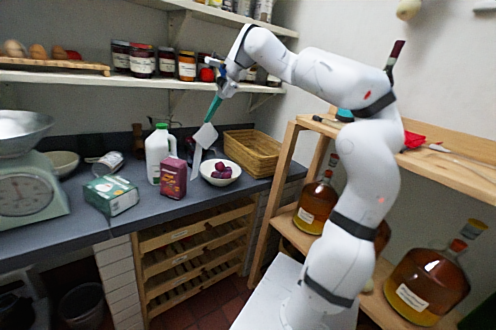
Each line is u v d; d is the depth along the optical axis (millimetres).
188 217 1043
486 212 688
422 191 814
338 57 405
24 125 607
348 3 903
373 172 348
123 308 899
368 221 397
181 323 1161
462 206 731
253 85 1156
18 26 714
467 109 681
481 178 537
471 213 716
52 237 584
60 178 814
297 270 793
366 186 367
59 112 879
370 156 342
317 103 1106
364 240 374
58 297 1186
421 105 771
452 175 525
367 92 383
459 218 743
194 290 1197
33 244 558
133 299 910
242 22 900
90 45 840
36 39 750
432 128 737
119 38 882
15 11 696
